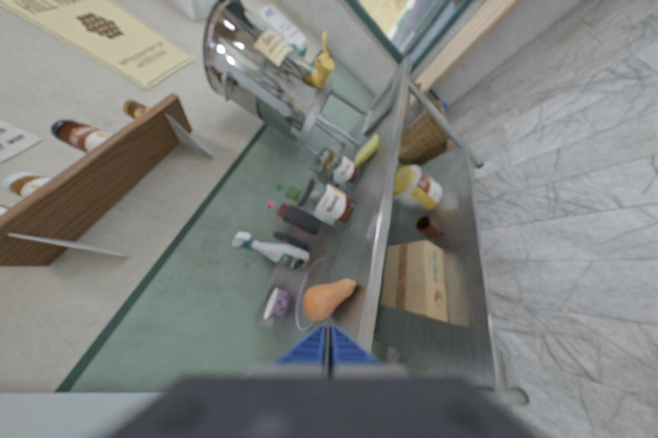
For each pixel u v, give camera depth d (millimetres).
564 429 445
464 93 1395
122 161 464
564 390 469
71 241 440
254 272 655
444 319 592
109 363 429
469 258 631
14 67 475
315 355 76
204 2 793
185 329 516
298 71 581
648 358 398
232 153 731
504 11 789
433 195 838
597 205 561
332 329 110
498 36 1086
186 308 529
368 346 237
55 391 382
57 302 413
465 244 666
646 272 444
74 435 305
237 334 578
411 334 691
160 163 591
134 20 663
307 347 86
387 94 668
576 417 439
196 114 695
